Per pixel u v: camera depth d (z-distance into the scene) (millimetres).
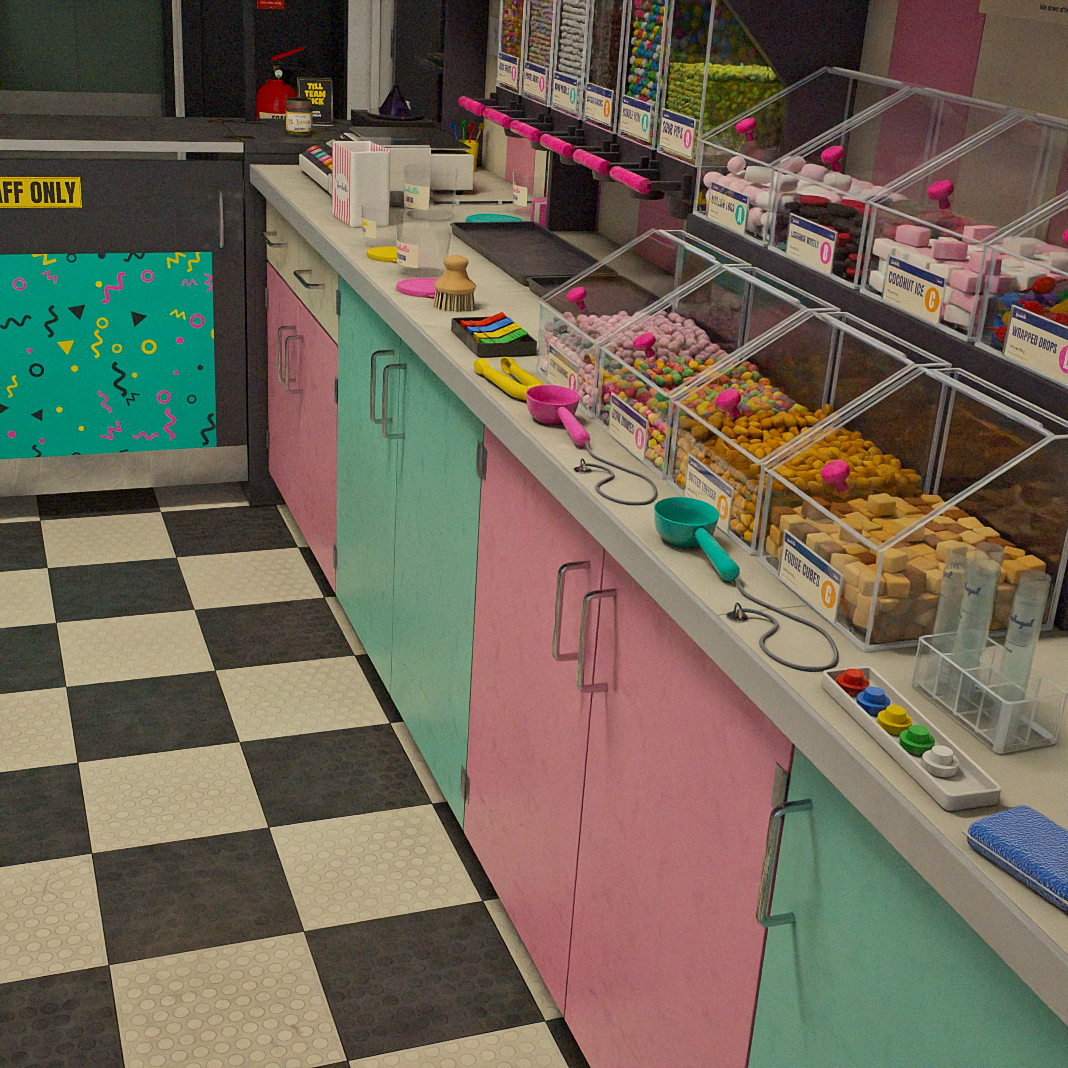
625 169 2265
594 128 2537
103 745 2885
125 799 2722
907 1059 1283
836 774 1279
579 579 1914
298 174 3578
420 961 2359
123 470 3867
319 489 3387
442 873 2573
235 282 3777
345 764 2873
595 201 3155
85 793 2732
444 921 2454
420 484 2587
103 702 3033
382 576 2897
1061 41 1802
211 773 2817
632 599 1758
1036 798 1208
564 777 2025
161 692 3084
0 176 3499
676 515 1675
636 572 1644
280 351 3504
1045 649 1459
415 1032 2213
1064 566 1472
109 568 3616
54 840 2596
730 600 1518
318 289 3227
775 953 1493
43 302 3639
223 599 3498
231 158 3841
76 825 2640
